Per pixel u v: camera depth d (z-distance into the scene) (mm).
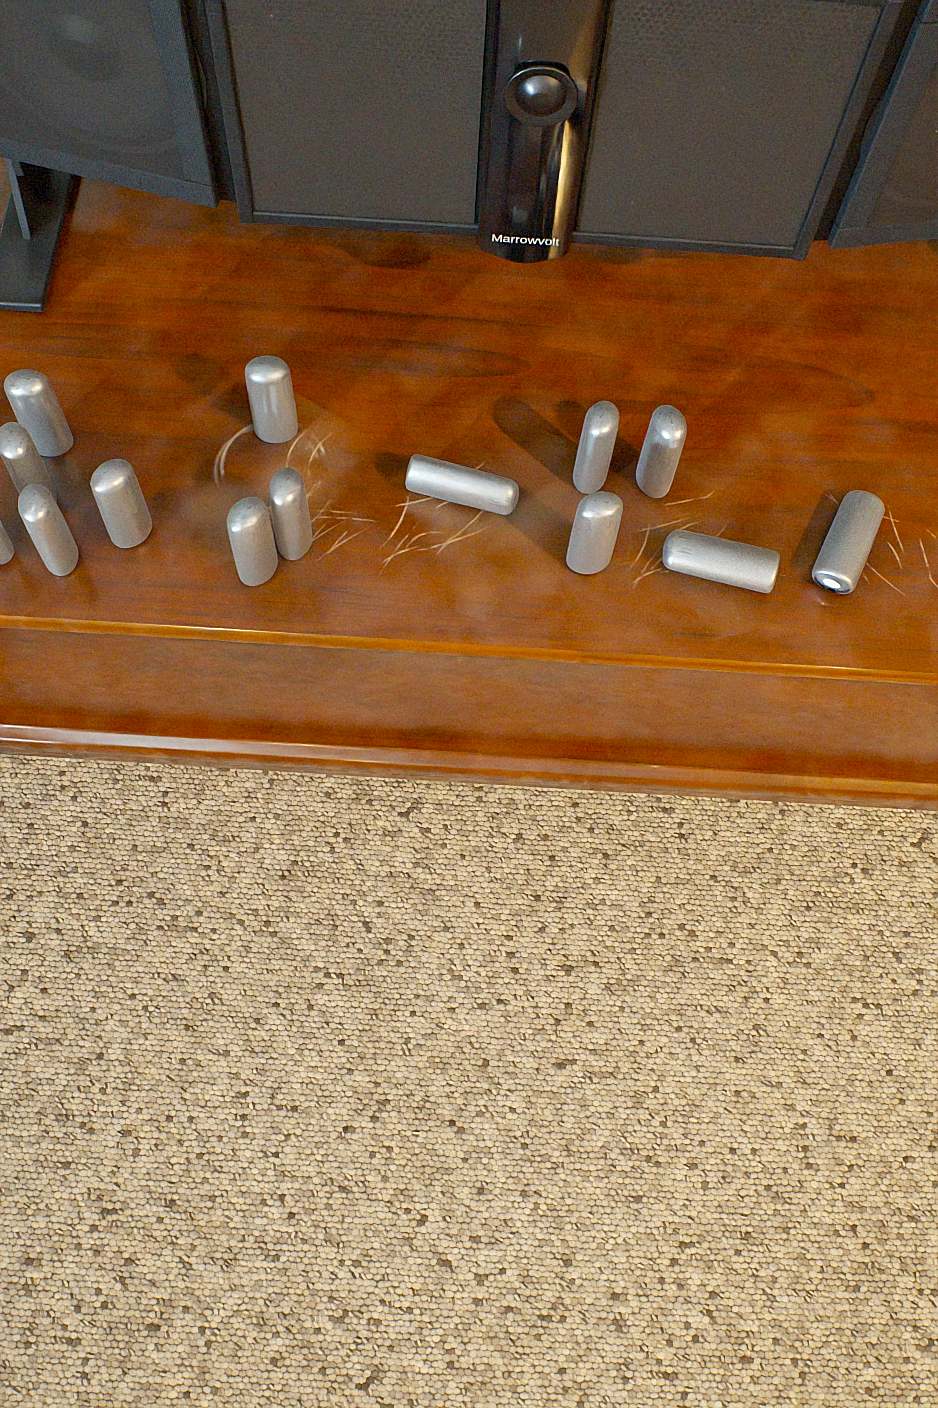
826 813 1179
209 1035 1085
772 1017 1107
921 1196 1055
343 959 1114
